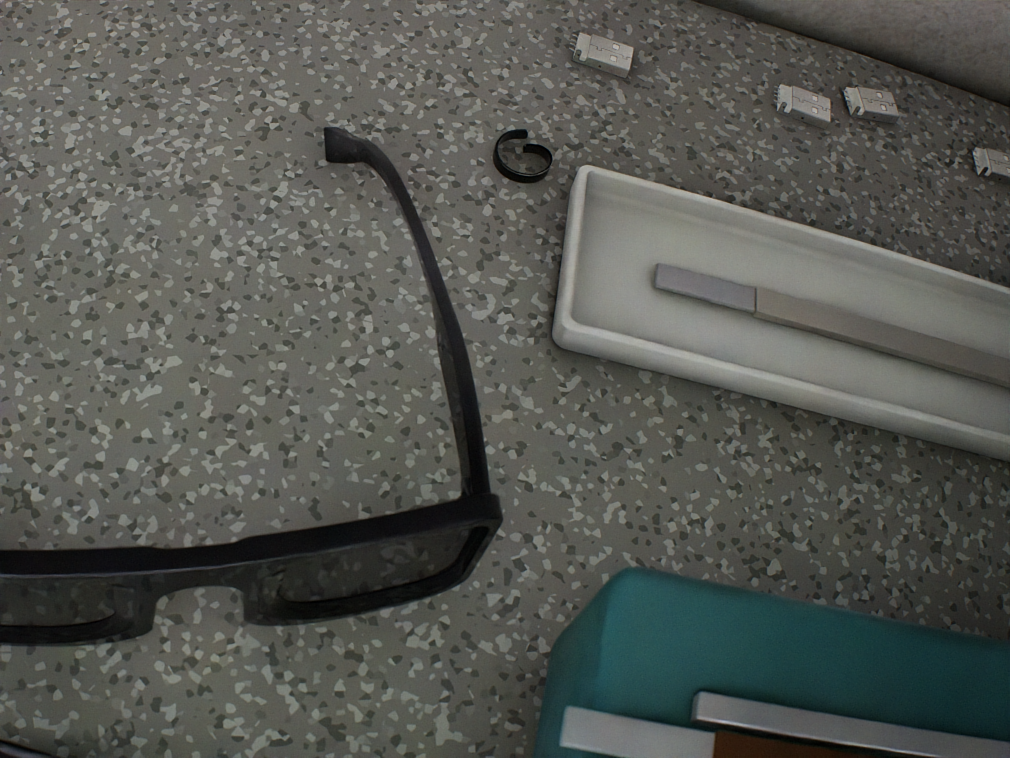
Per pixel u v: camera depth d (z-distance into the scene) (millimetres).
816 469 342
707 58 421
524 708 301
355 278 361
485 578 318
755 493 336
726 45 425
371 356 348
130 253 359
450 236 371
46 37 398
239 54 400
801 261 375
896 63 447
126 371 340
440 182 381
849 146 407
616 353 349
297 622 304
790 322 359
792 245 377
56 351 341
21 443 326
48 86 388
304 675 302
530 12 423
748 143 402
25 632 294
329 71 400
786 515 334
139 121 383
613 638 250
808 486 339
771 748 234
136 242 361
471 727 298
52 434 328
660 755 232
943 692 245
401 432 337
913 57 442
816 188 395
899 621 256
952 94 428
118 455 327
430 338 353
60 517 317
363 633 308
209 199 370
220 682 299
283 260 362
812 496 337
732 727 237
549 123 397
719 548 327
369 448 334
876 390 354
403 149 386
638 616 250
